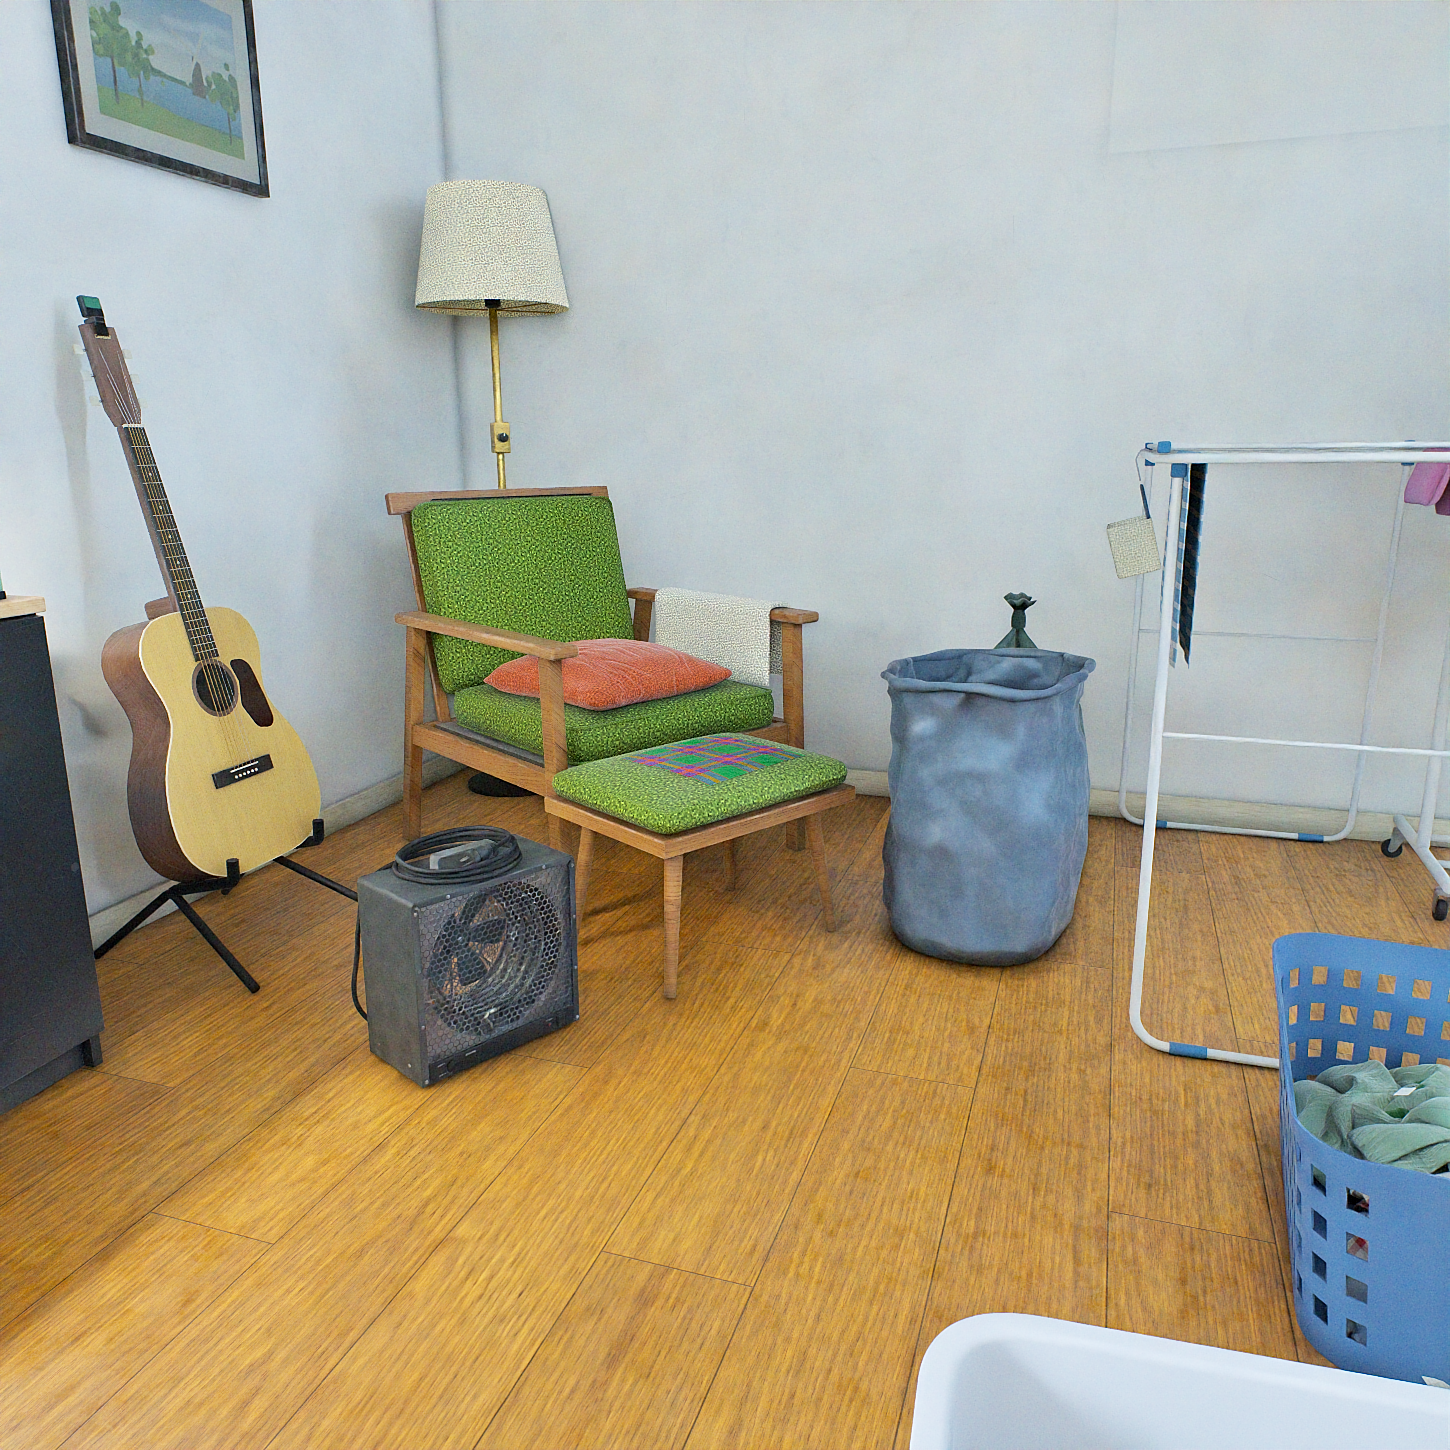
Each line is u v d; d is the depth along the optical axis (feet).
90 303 6.677
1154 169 8.553
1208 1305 4.199
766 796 6.703
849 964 6.988
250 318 8.217
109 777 7.329
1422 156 8.002
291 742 7.565
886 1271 4.385
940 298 9.250
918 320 9.344
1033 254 8.953
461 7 9.995
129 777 6.716
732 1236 4.587
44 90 6.558
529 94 9.973
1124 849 8.935
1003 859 6.666
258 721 7.323
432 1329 4.114
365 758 9.873
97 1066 5.896
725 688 8.499
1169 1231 4.595
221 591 8.137
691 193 9.710
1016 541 9.486
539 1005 6.135
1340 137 8.132
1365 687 8.880
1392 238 8.167
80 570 7.014
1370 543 8.646
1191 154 8.454
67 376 6.832
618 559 9.794
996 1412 1.934
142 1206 4.798
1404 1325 3.731
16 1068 5.381
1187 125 8.420
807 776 6.946
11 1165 5.082
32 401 6.625
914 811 6.859
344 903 7.993
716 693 8.368
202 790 6.813
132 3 7.007
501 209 9.194
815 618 8.522
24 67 6.432
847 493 9.855
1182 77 8.362
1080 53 8.540
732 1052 5.982
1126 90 8.497
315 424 8.958
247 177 8.013
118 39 6.930
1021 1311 4.177
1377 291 8.269
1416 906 7.792
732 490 10.184
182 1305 4.240
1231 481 8.860
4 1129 5.353
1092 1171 4.979
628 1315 4.173
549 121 9.969
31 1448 3.636
